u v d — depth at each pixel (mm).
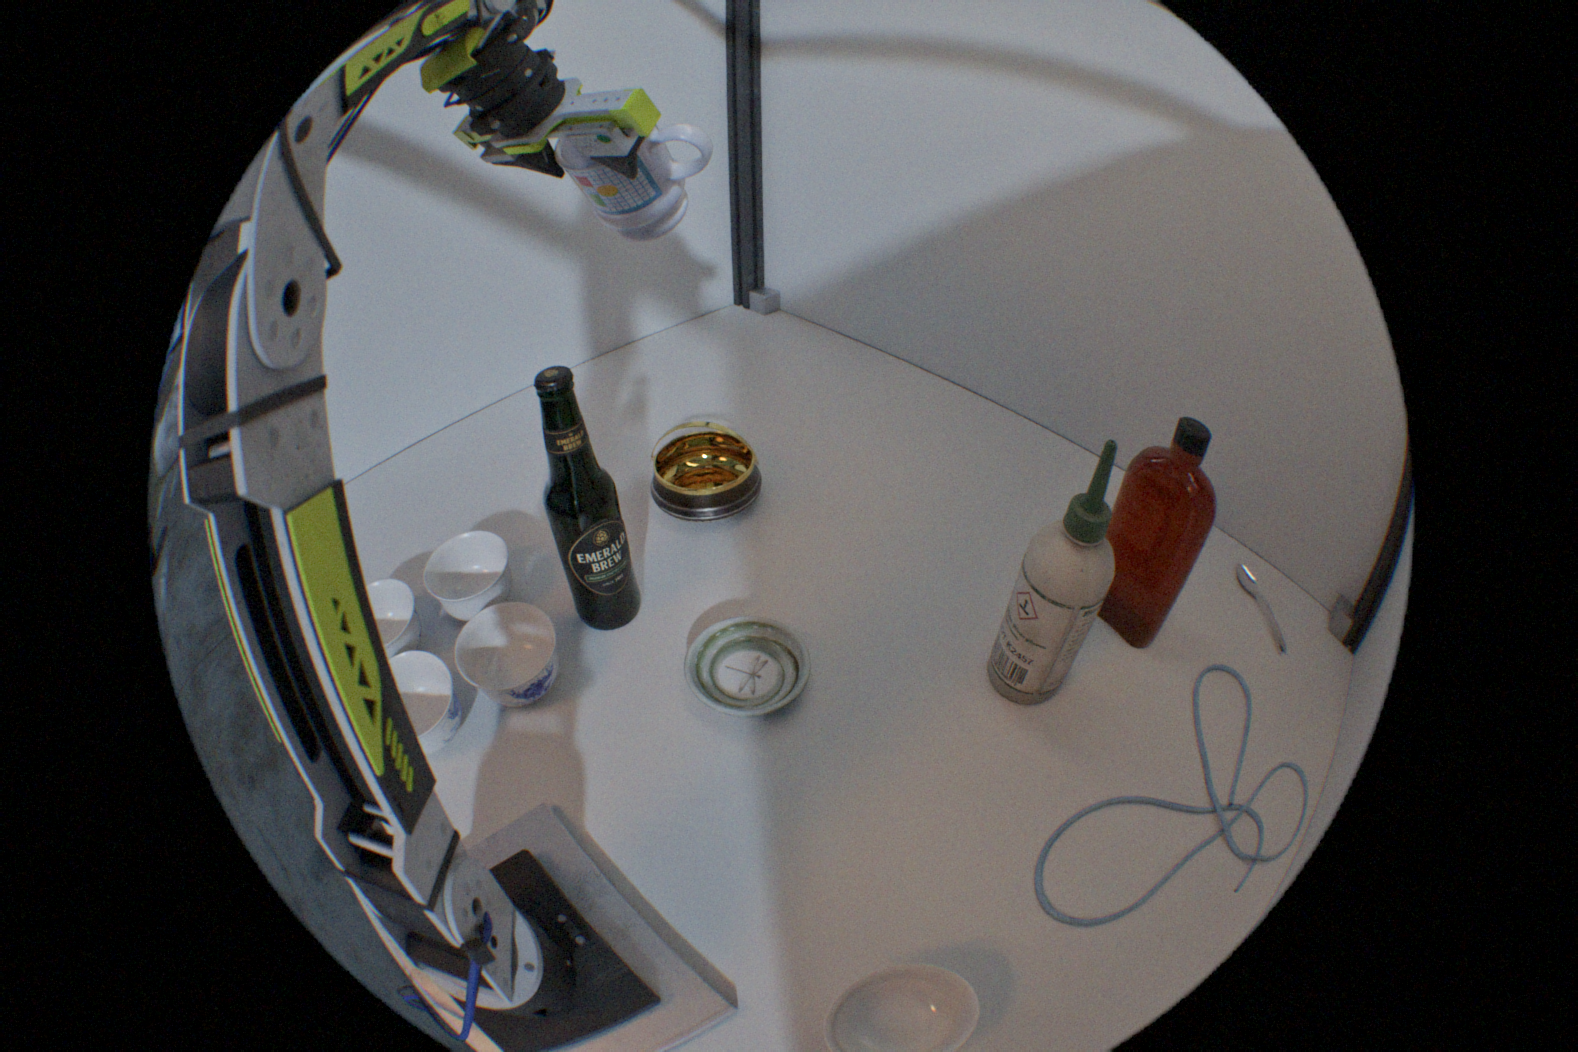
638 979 282
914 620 544
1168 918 290
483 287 743
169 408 2260
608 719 468
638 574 589
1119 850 355
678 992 287
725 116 854
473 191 654
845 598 565
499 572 570
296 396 144
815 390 842
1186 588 554
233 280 100
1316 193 286
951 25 547
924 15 561
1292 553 536
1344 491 438
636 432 771
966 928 328
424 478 711
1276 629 482
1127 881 331
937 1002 275
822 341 958
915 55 614
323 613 155
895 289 858
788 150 859
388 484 704
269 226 102
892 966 273
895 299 867
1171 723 436
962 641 524
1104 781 405
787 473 704
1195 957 238
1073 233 612
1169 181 477
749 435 762
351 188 512
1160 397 625
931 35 577
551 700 478
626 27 643
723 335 979
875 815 405
